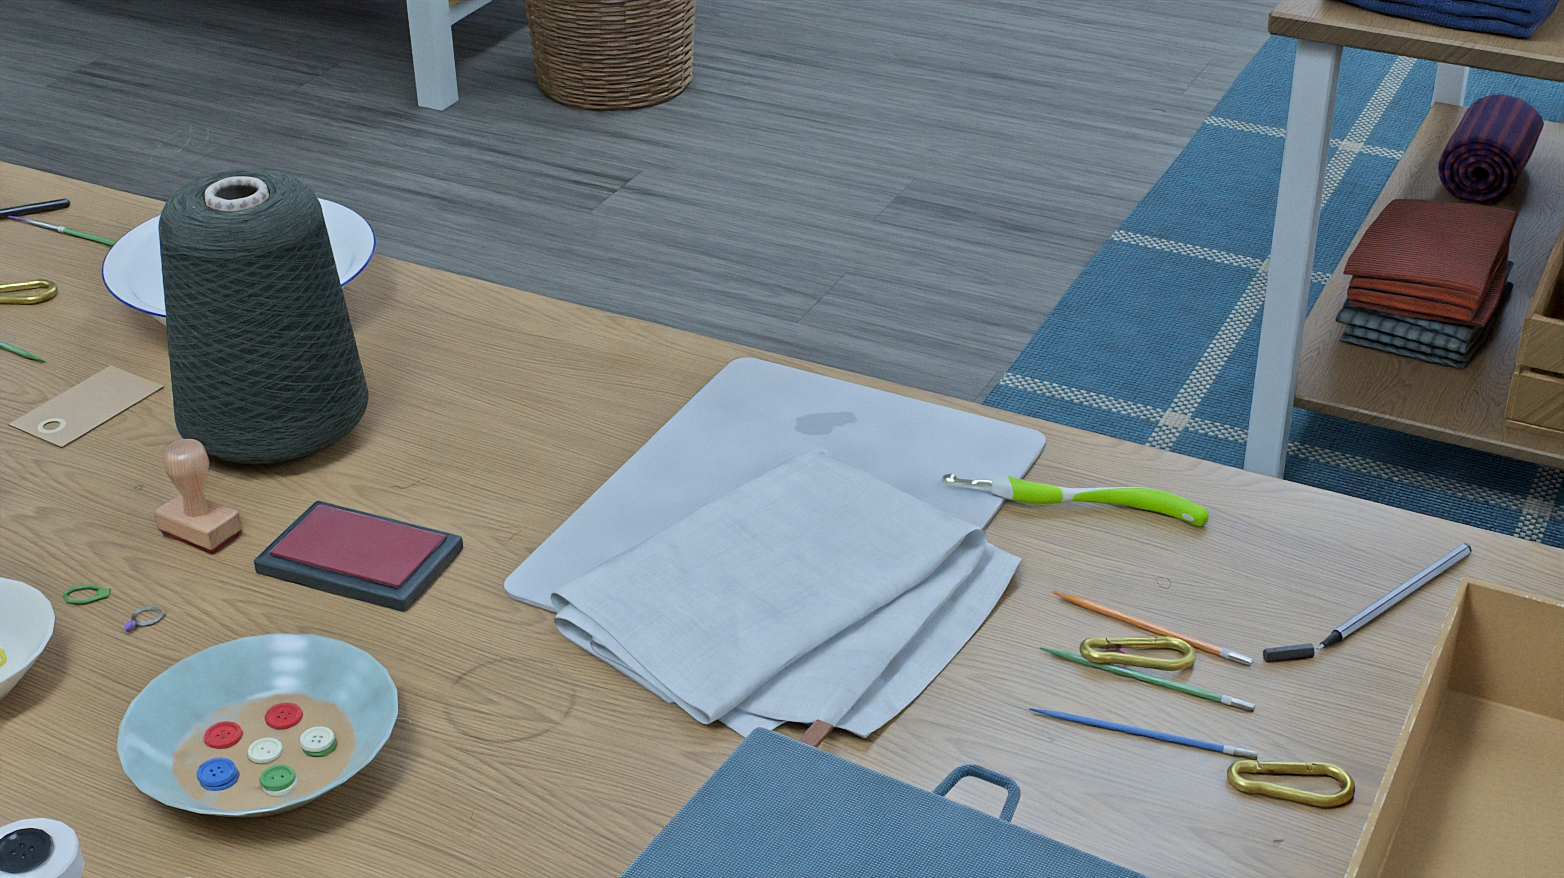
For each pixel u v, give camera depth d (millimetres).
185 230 1213
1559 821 1017
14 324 1448
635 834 1022
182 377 1263
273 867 1006
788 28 4240
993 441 1304
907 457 1290
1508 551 1208
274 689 1104
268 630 1159
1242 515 1241
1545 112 3849
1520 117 3213
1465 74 3476
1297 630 1149
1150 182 3635
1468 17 2360
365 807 1040
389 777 1058
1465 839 1007
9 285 1485
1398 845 1004
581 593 1149
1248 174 3646
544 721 1093
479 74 4061
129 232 1470
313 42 4205
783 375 1373
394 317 1451
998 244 3450
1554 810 1023
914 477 1271
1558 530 2751
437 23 3835
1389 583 1184
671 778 1055
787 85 4001
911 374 3108
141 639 1154
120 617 1171
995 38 4184
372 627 1161
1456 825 1015
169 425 1337
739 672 1092
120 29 4274
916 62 4087
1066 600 1174
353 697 1090
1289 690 1107
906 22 4259
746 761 1013
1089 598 1175
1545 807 1025
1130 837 1016
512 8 4347
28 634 1140
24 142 3823
